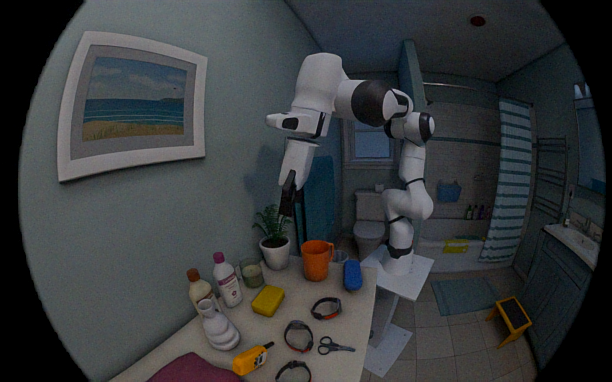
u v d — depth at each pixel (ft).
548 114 1.485
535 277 1.381
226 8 1.275
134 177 0.868
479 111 4.944
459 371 1.295
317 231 3.959
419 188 1.985
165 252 1.104
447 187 6.235
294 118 0.970
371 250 5.940
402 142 6.713
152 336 0.722
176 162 1.237
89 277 0.385
